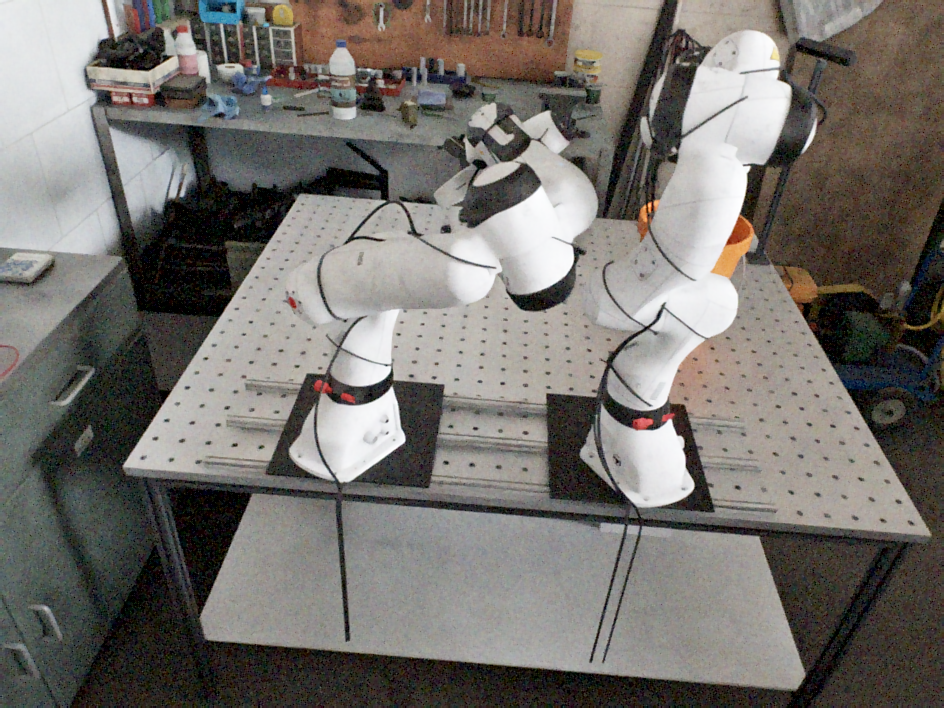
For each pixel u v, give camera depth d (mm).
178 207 2730
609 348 1706
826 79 2794
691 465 1357
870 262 3139
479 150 1323
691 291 1147
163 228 2812
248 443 1366
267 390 1491
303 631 1697
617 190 3191
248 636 1677
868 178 2968
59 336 1514
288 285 1120
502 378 1583
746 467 1390
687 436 1425
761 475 1385
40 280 1639
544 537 1973
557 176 1039
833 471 1408
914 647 2028
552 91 2231
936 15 2675
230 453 1342
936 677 1957
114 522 1788
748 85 936
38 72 2069
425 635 1708
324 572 1834
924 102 2820
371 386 1271
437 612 1761
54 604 1557
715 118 940
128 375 1797
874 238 3088
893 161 2932
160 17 2607
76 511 1612
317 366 1575
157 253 2871
